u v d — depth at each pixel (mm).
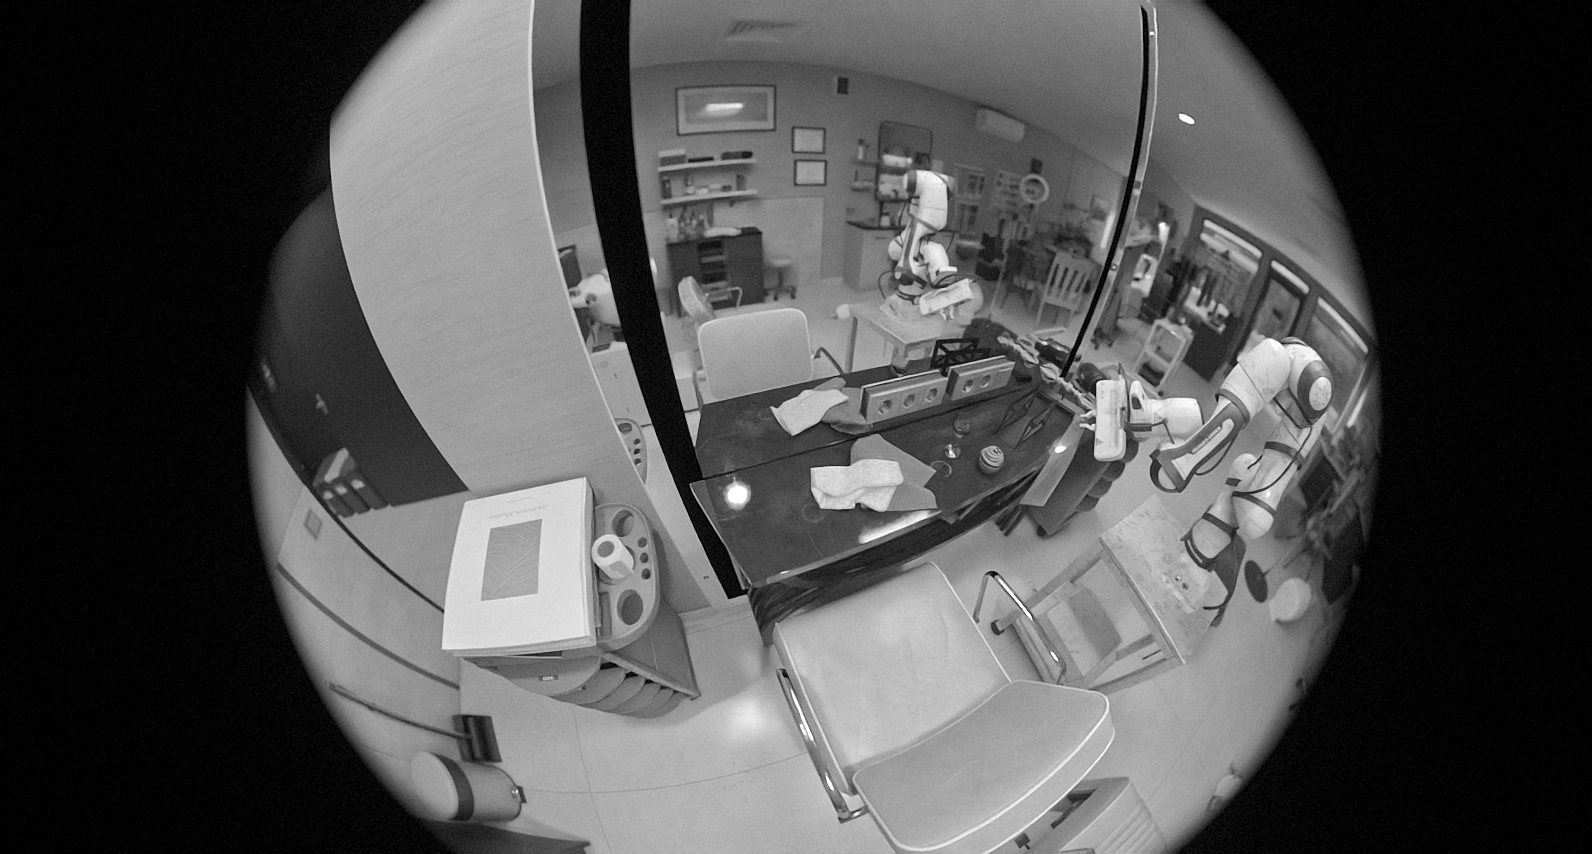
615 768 758
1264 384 310
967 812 292
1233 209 2136
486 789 391
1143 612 579
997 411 983
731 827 656
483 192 294
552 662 488
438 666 715
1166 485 499
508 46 173
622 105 298
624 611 687
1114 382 676
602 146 323
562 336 483
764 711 1025
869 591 922
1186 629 480
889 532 679
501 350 443
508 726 742
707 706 1019
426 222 264
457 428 469
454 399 439
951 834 256
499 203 317
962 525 1154
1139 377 2609
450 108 184
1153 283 3558
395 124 133
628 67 266
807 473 793
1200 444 434
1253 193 1190
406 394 376
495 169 285
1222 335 2721
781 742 935
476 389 454
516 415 520
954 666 741
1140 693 860
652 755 834
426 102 150
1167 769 486
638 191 382
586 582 490
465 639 336
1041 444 877
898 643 796
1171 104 947
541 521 555
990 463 773
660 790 730
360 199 157
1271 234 1701
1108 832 253
